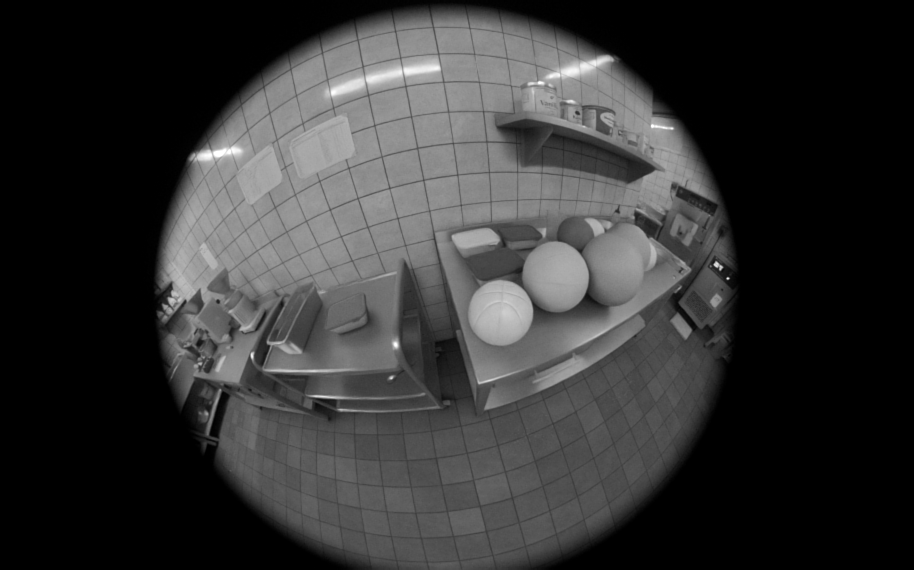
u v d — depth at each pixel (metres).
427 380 1.069
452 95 0.401
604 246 0.355
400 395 0.704
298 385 0.987
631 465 0.382
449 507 0.542
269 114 0.224
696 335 0.693
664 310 1.115
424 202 0.728
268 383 0.901
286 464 0.619
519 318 0.339
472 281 0.628
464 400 1.095
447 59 0.271
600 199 0.788
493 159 0.625
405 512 0.514
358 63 0.220
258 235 0.569
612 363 0.995
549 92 0.277
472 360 0.420
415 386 0.743
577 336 0.404
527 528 0.345
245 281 0.697
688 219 0.598
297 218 0.608
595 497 0.347
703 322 0.587
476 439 0.880
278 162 0.396
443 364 1.323
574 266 0.347
